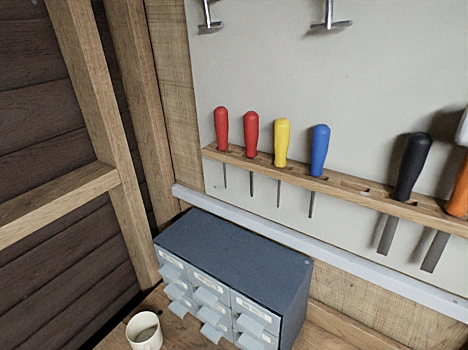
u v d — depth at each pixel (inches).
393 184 19.27
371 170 19.72
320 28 16.50
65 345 33.78
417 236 19.95
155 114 30.98
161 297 35.39
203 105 26.16
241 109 23.84
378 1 15.27
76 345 35.32
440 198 17.94
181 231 31.21
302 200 24.47
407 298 24.18
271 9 18.71
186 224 32.18
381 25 15.67
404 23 15.06
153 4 25.71
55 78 25.58
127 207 31.72
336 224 23.53
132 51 27.44
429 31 14.62
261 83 21.63
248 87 22.46
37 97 24.51
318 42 17.95
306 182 20.49
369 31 16.12
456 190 15.73
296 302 25.20
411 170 16.43
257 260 27.28
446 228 16.28
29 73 23.77
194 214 33.66
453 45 14.33
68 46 23.87
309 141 21.49
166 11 25.22
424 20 14.54
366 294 26.63
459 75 14.72
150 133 31.89
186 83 27.76
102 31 27.66
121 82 30.84
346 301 28.57
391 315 26.03
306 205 24.46
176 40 26.05
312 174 20.59
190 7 22.23
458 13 13.70
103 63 24.64
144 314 30.61
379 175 19.55
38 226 23.80
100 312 37.56
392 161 18.62
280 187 25.25
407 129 17.26
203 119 26.98
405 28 15.13
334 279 28.15
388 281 23.34
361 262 24.52
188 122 30.15
